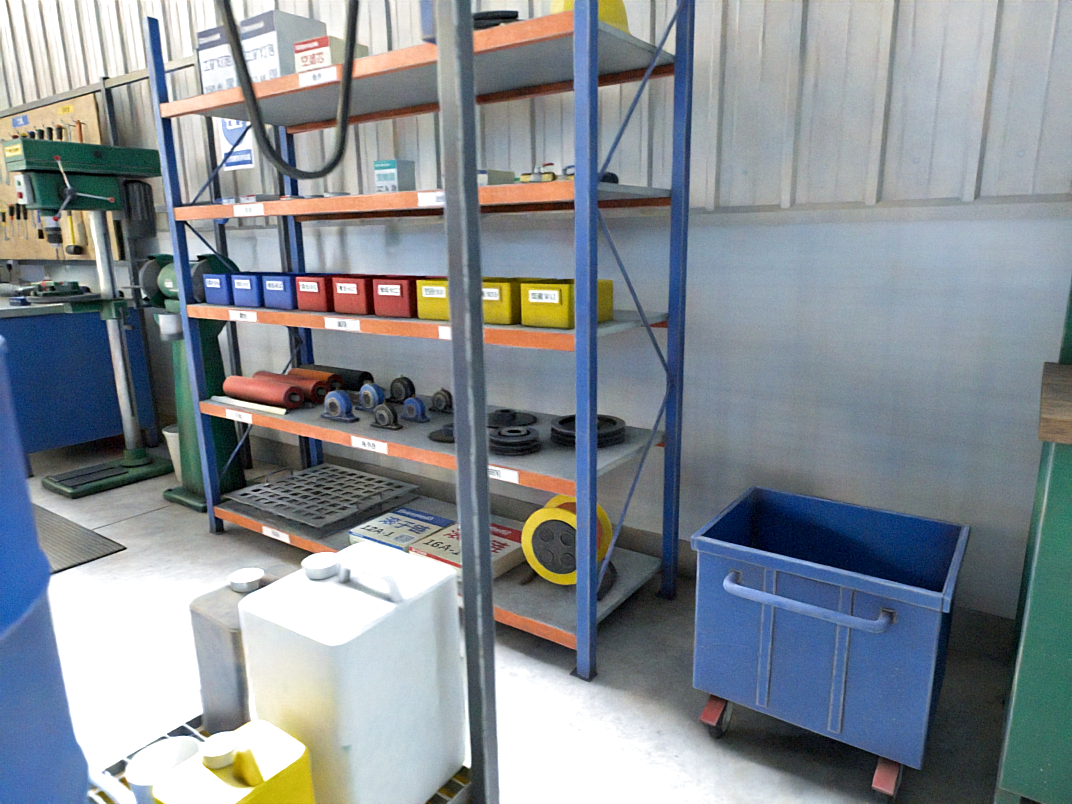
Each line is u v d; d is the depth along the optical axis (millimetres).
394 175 2051
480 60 1867
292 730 1155
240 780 995
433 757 1270
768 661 1511
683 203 1989
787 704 1512
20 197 3088
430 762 1264
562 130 2390
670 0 2097
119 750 1644
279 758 1037
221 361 3148
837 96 1896
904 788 1494
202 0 3346
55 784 825
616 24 1702
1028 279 1724
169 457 3893
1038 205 1675
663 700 1789
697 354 2258
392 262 2956
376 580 1232
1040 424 1142
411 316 2071
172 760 1219
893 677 1371
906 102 1807
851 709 1433
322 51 2132
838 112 1902
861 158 1893
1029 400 1773
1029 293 1729
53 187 3129
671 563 2248
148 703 1810
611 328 1820
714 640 1584
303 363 3132
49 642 845
